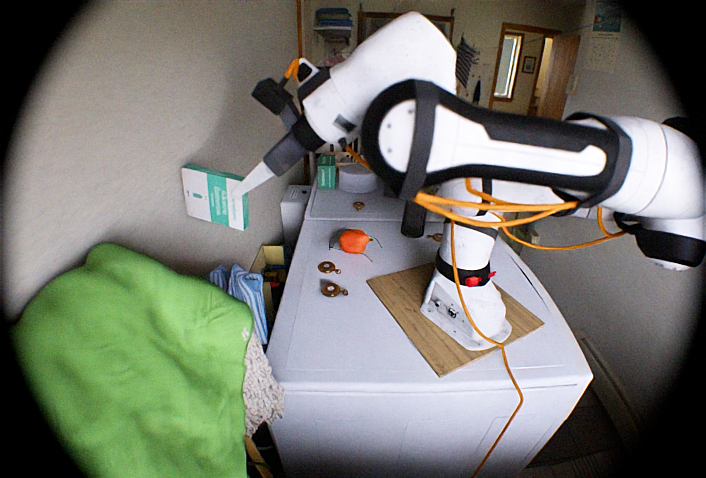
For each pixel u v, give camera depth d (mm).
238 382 412
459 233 636
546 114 4411
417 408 627
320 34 2788
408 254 976
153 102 445
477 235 624
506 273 901
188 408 314
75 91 293
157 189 471
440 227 1133
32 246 252
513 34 5128
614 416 1339
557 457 1276
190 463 287
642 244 396
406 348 663
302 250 985
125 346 260
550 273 2091
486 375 606
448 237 660
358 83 347
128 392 248
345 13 2411
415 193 295
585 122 269
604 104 1556
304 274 877
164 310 322
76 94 295
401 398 607
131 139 401
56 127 274
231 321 384
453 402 617
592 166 260
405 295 796
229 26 714
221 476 331
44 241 268
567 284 1904
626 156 253
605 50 1490
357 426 661
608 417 1418
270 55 1116
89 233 332
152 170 455
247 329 402
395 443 707
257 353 454
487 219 636
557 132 254
